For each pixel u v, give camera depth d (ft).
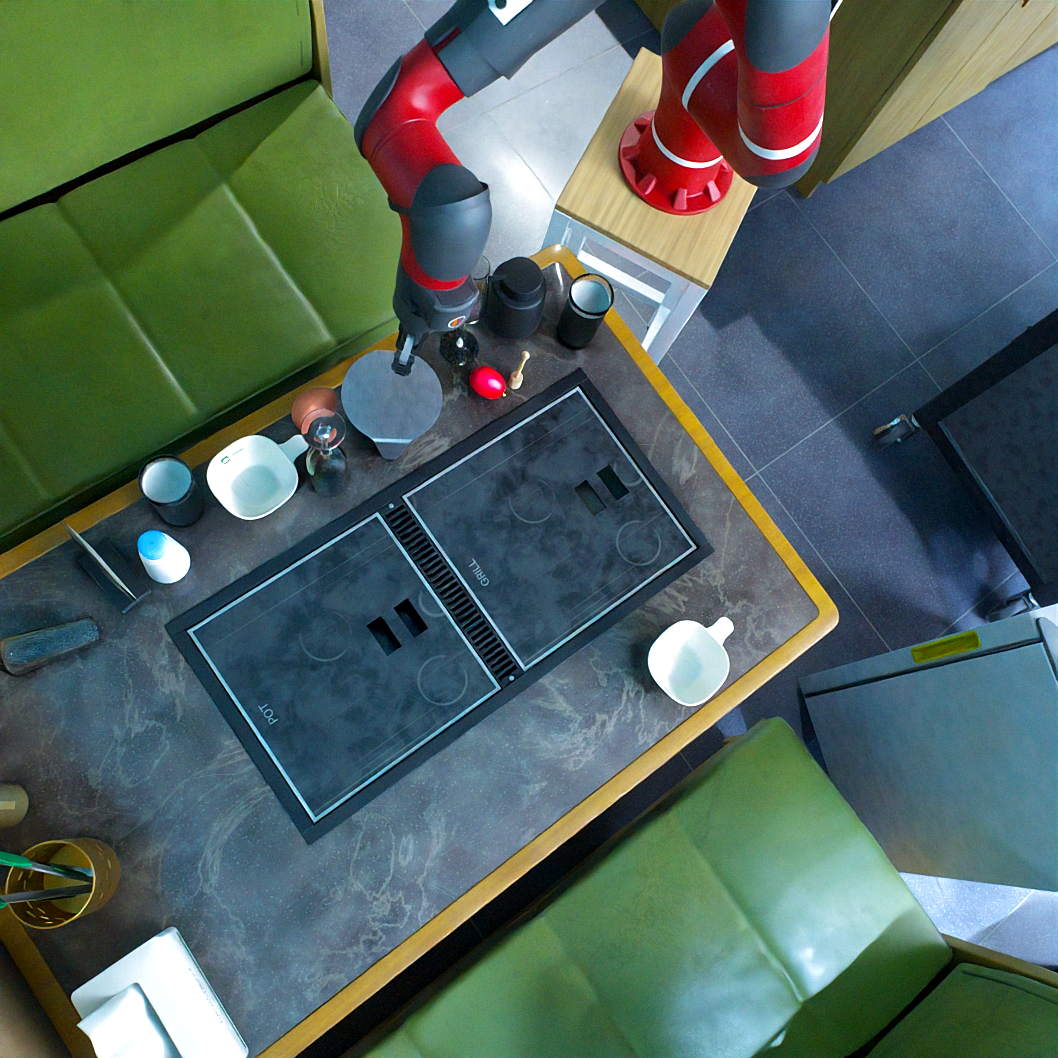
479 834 4.526
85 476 5.644
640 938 5.556
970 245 8.995
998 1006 5.217
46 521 5.642
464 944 6.705
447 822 4.513
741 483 5.220
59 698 4.341
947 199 9.079
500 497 4.958
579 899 5.570
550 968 5.447
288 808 4.395
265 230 6.226
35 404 5.671
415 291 3.674
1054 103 9.620
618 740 4.755
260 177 6.295
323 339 6.131
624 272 8.252
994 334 8.796
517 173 8.300
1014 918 7.472
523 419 5.100
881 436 8.315
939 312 8.745
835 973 5.707
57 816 4.223
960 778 5.820
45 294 5.829
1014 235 9.119
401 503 4.854
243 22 5.827
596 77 8.694
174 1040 3.795
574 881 5.627
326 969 4.267
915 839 6.451
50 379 5.713
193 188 6.197
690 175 5.300
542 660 4.810
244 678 4.512
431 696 4.648
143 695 4.408
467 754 4.606
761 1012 5.574
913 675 6.053
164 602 4.525
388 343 5.047
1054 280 9.074
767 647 5.016
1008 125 9.440
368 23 8.397
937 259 8.886
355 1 8.428
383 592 4.729
